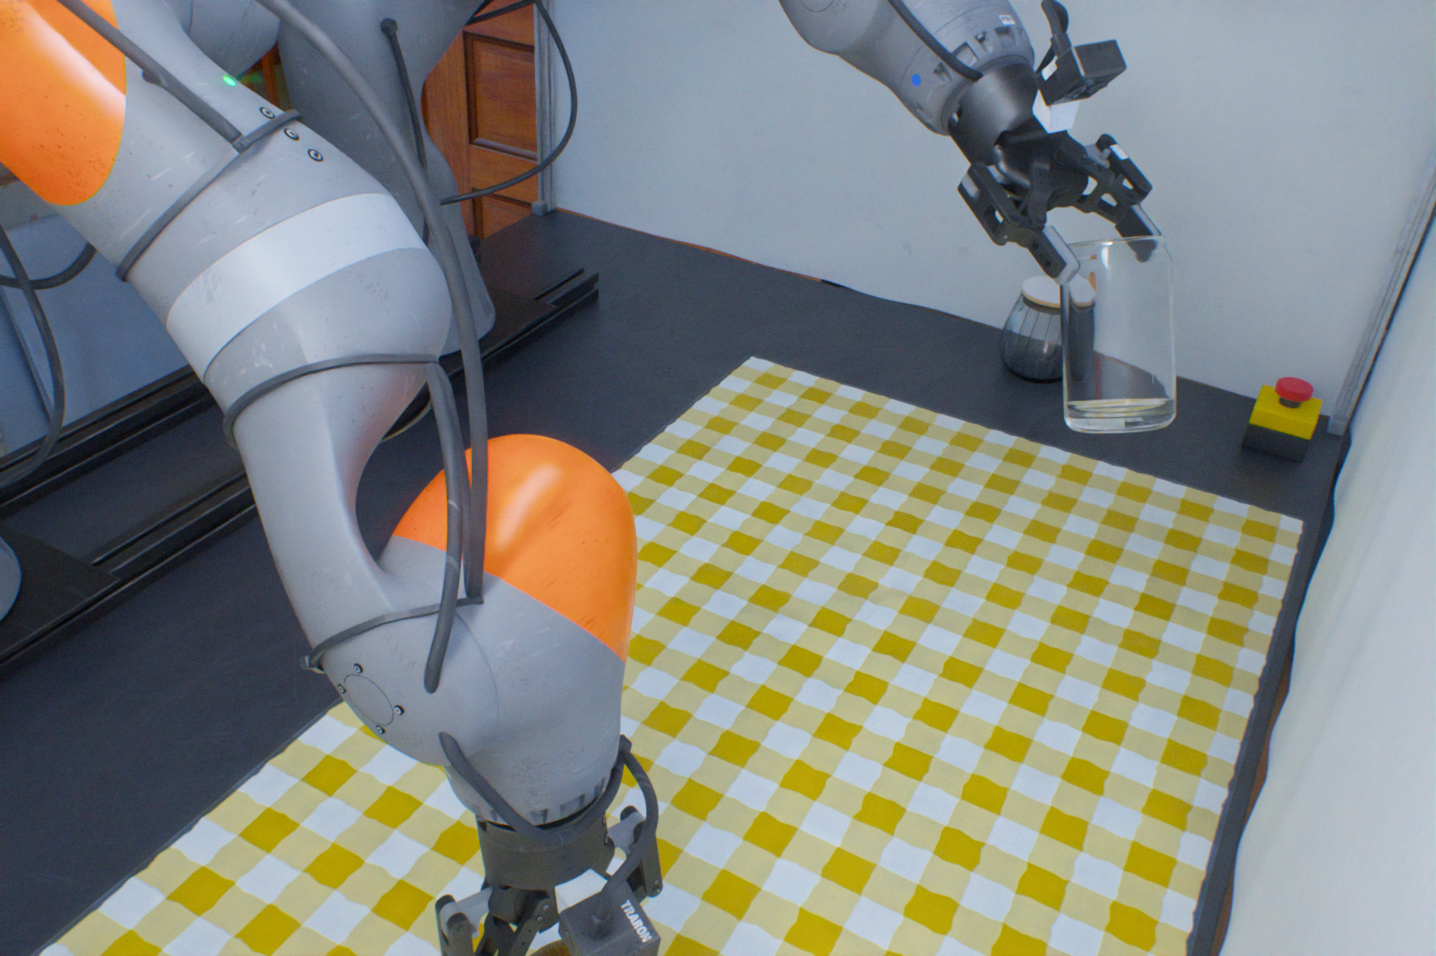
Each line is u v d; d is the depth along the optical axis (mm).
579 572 618
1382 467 1010
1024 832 987
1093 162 918
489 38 2762
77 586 1104
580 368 1574
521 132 2845
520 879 717
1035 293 1552
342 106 1303
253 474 623
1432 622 538
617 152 1901
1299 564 1305
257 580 1196
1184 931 918
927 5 929
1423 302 1207
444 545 613
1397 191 1416
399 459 1381
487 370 1557
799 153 1755
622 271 1821
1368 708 617
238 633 1133
